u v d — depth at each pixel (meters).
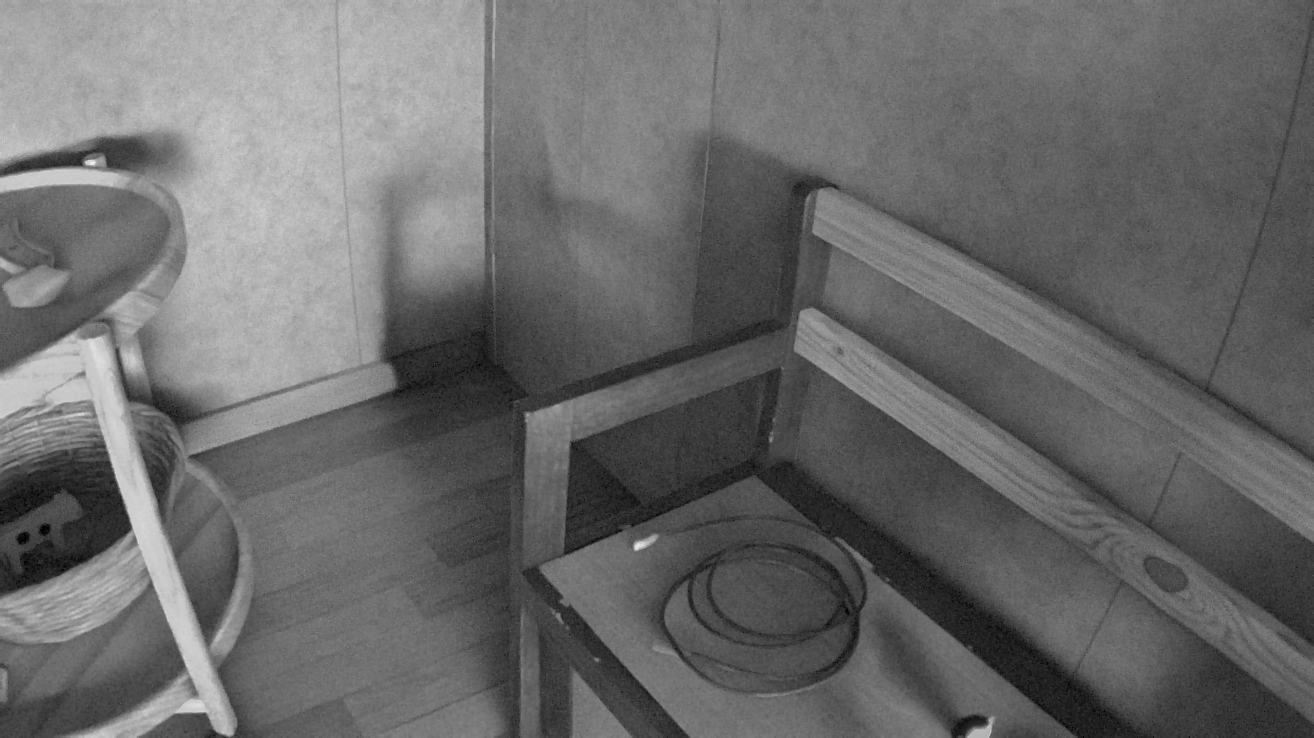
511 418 1.554
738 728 0.708
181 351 1.331
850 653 0.773
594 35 1.155
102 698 0.837
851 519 0.931
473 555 1.277
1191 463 0.646
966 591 0.890
